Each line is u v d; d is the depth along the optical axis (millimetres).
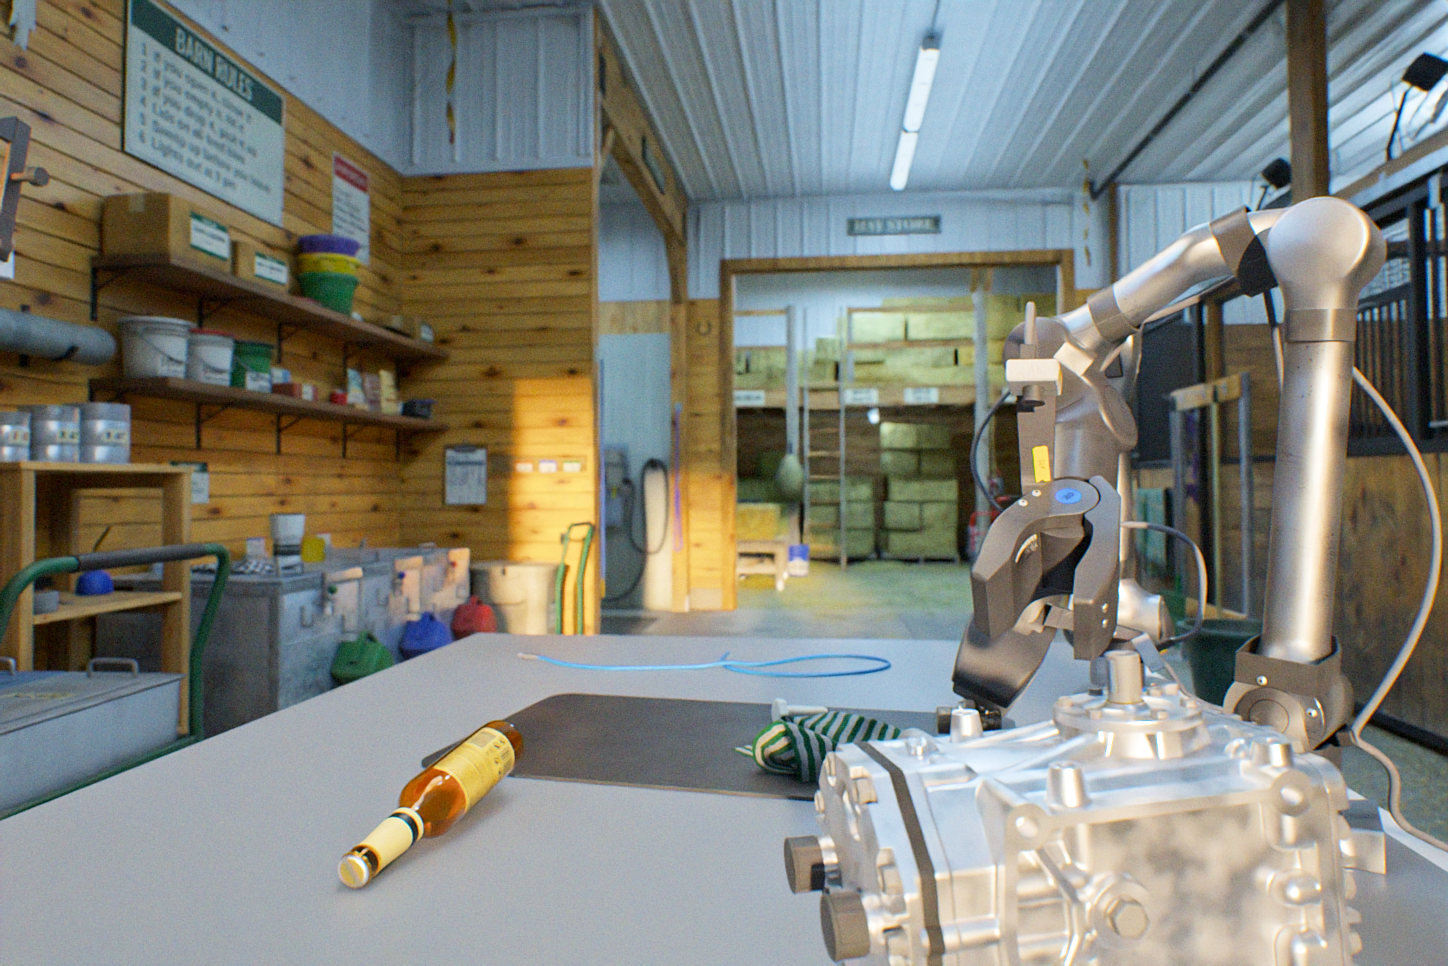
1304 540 715
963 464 14366
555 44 5116
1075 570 669
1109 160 7607
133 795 858
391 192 5059
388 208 5023
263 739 1052
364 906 628
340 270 4059
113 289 3052
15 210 1303
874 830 446
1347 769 3588
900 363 13027
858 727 951
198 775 919
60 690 1836
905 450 13344
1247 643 739
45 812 814
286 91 4057
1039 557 733
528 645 1689
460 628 4178
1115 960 445
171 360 3009
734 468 8566
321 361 4347
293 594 2947
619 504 8375
